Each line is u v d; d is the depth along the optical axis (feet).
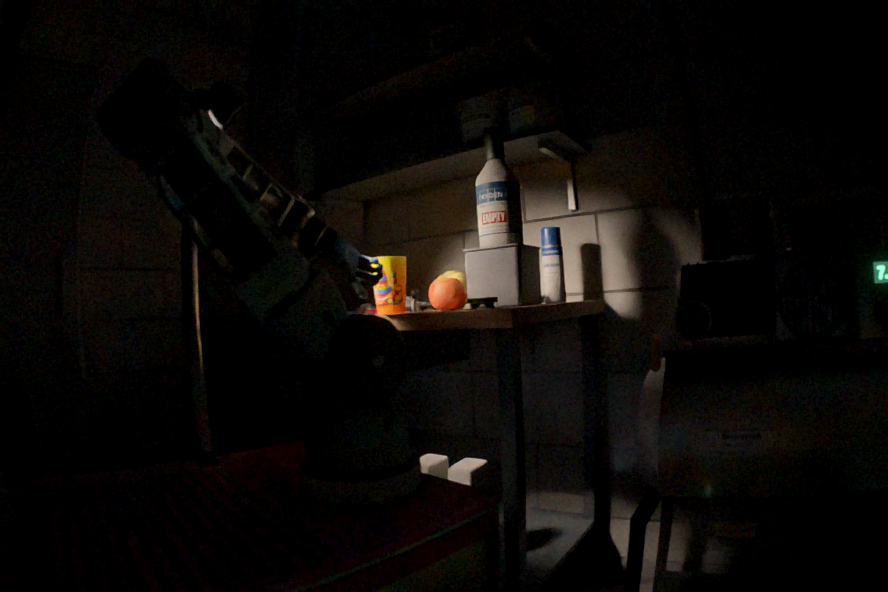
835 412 2.093
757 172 3.480
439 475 3.808
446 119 5.329
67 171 5.057
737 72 3.496
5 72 1.230
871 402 1.958
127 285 5.896
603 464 4.328
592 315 4.233
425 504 2.053
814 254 2.479
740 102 3.514
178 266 6.640
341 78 6.357
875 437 1.890
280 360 4.309
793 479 2.247
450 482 2.330
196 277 2.654
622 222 4.232
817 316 2.304
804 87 3.129
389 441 2.154
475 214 5.130
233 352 7.382
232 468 2.529
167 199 1.761
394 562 1.664
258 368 4.539
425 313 3.205
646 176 4.082
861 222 2.921
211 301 7.109
